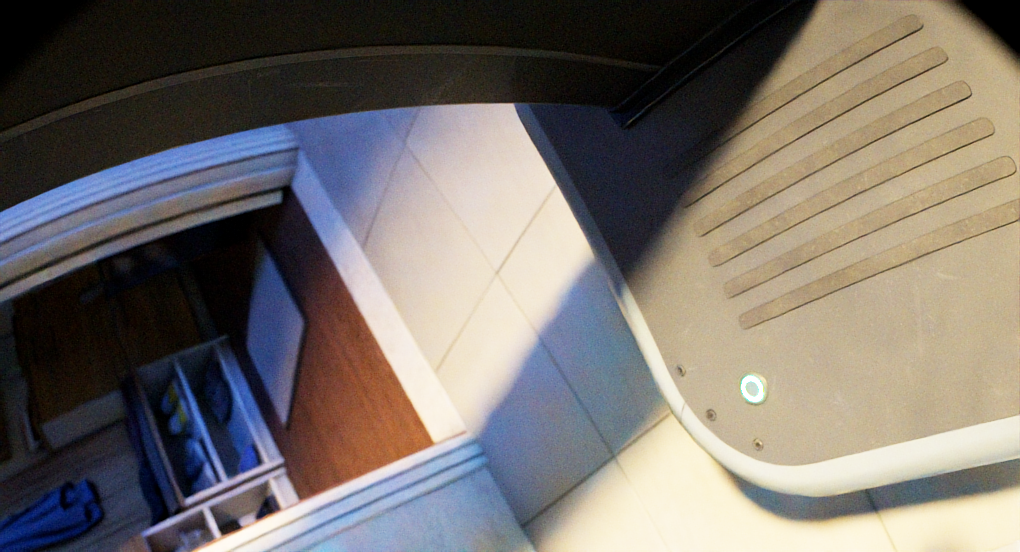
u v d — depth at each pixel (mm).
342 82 215
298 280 1529
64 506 2105
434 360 1163
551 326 877
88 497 2176
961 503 505
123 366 2203
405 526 1074
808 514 670
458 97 267
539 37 230
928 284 256
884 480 337
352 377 1492
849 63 218
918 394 290
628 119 342
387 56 208
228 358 2353
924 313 266
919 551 566
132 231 1151
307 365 1712
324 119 1095
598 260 442
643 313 426
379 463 1571
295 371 1803
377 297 1222
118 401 2260
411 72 228
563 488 1020
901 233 255
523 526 1167
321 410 1760
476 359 1056
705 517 804
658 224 379
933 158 216
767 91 267
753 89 273
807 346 337
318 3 154
